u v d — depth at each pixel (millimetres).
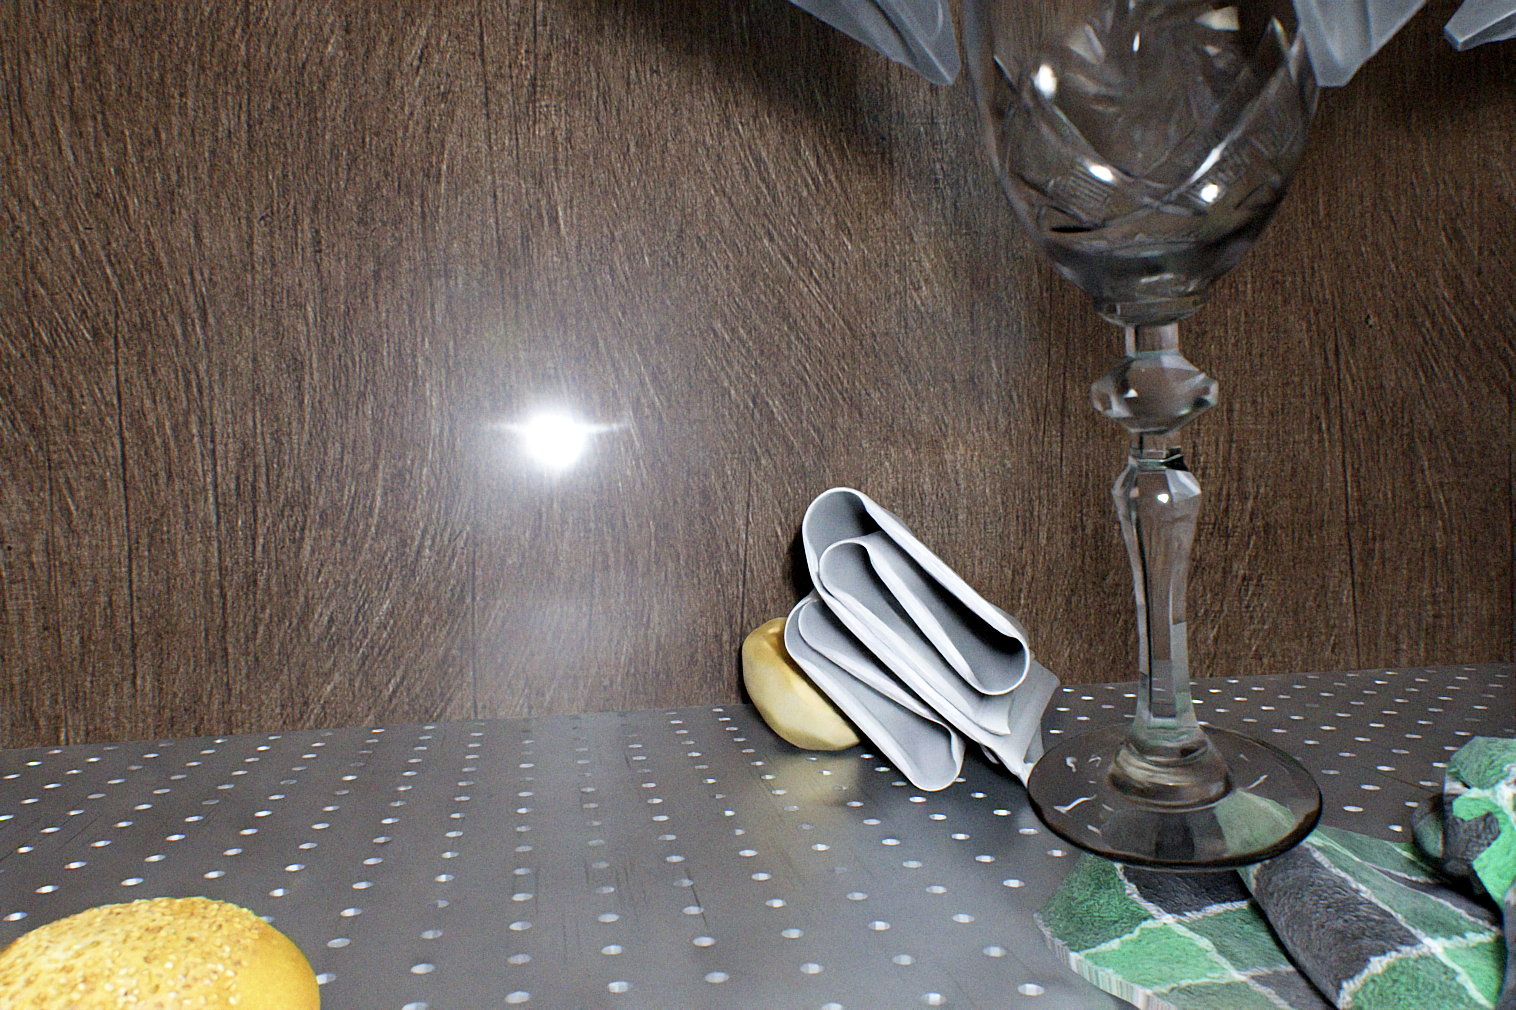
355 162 660
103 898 408
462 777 551
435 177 667
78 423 639
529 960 345
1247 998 301
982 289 721
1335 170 758
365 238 661
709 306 694
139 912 286
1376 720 626
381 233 663
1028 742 484
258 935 289
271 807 511
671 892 396
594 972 336
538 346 678
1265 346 753
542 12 675
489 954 350
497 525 676
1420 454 772
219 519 652
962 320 719
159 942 271
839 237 706
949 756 536
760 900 387
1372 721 624
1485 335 778
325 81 657
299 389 657
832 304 706
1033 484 729
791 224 701
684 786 525
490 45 671
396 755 597
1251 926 336
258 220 652
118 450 643
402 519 668
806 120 701
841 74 704
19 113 632
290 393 657
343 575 663
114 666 645
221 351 650
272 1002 274
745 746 597
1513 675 742
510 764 573
